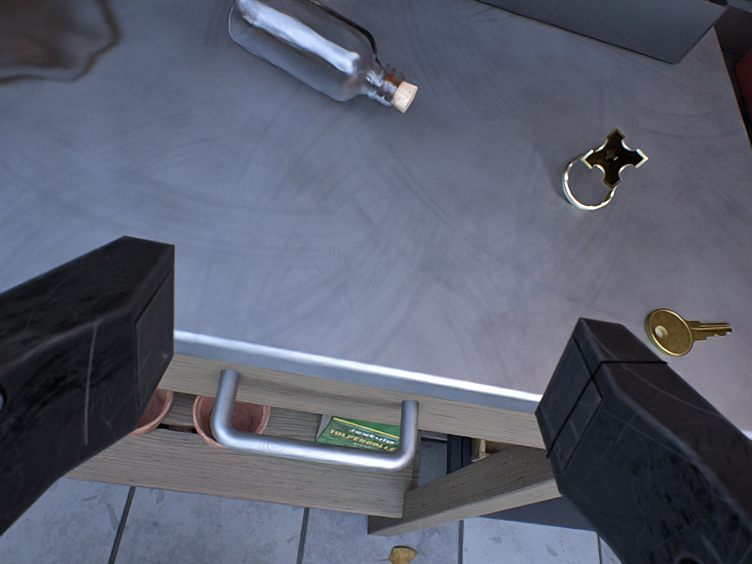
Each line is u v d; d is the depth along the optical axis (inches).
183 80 11.37
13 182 9.40
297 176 11.05
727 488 2.94
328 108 12.09
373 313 10.13
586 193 13.08
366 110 12.37
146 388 3.75
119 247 3.68
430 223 11.42
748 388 11.72
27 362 2.75
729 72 24.92
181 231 9.83
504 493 21.46
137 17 11.80
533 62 14.82
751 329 12.53
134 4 11.94
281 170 11.01
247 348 9.24
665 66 16.47
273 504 39.50
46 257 8.98
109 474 29.96
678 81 16.29
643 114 15.10
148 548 36.30
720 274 13.07
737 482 2.99
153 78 11.18
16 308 2.99
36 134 9.92
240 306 9.50
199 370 11.71
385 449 30.97
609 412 3.54
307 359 9.44
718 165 14.97
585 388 3.83
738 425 11.21
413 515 31.17
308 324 9.69
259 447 11.03
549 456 4.23
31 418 2.90
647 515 3.40
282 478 32.22
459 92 13.48
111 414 3.44
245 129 11.23
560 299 11.44
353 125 12.07
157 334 3.78
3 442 2.76
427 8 14.64
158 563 36.08
